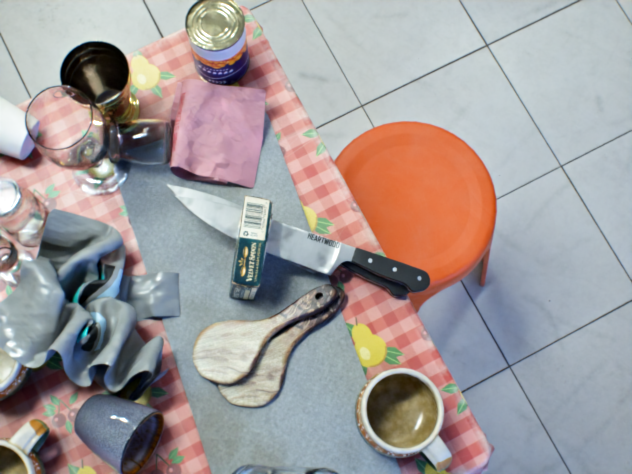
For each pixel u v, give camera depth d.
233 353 1.121
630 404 1.877
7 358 1.126
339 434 1.116
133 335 1.127
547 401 1.876
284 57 2.060
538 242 1.960
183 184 1.193
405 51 2.069
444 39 2.078
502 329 1.912
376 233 1.497
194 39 1.132
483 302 1.926
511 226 1.969
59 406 1.122
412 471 1.109
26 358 1.059
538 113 2.035
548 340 1.907
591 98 2.046
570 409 1.872
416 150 1.534
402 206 1.511
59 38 2.064
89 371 1.053
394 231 1.499
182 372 1.132
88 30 2.070
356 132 2.018
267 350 1.130
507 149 2.013
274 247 1.129
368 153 1.530
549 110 2.037
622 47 2.079
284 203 1.188
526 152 2.012
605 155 2.012
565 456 1.849
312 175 1.202
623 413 1.872
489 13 2.095
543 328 1.914
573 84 2.054
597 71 2.063
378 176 1.522
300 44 2.069
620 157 2.012
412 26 2.084
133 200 1.187
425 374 1.138
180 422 1.119
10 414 1.119
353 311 1.157
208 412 1.120
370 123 2.023
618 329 1.915
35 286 1.064
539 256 1.953
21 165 1.199
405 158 1.531
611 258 1.954
